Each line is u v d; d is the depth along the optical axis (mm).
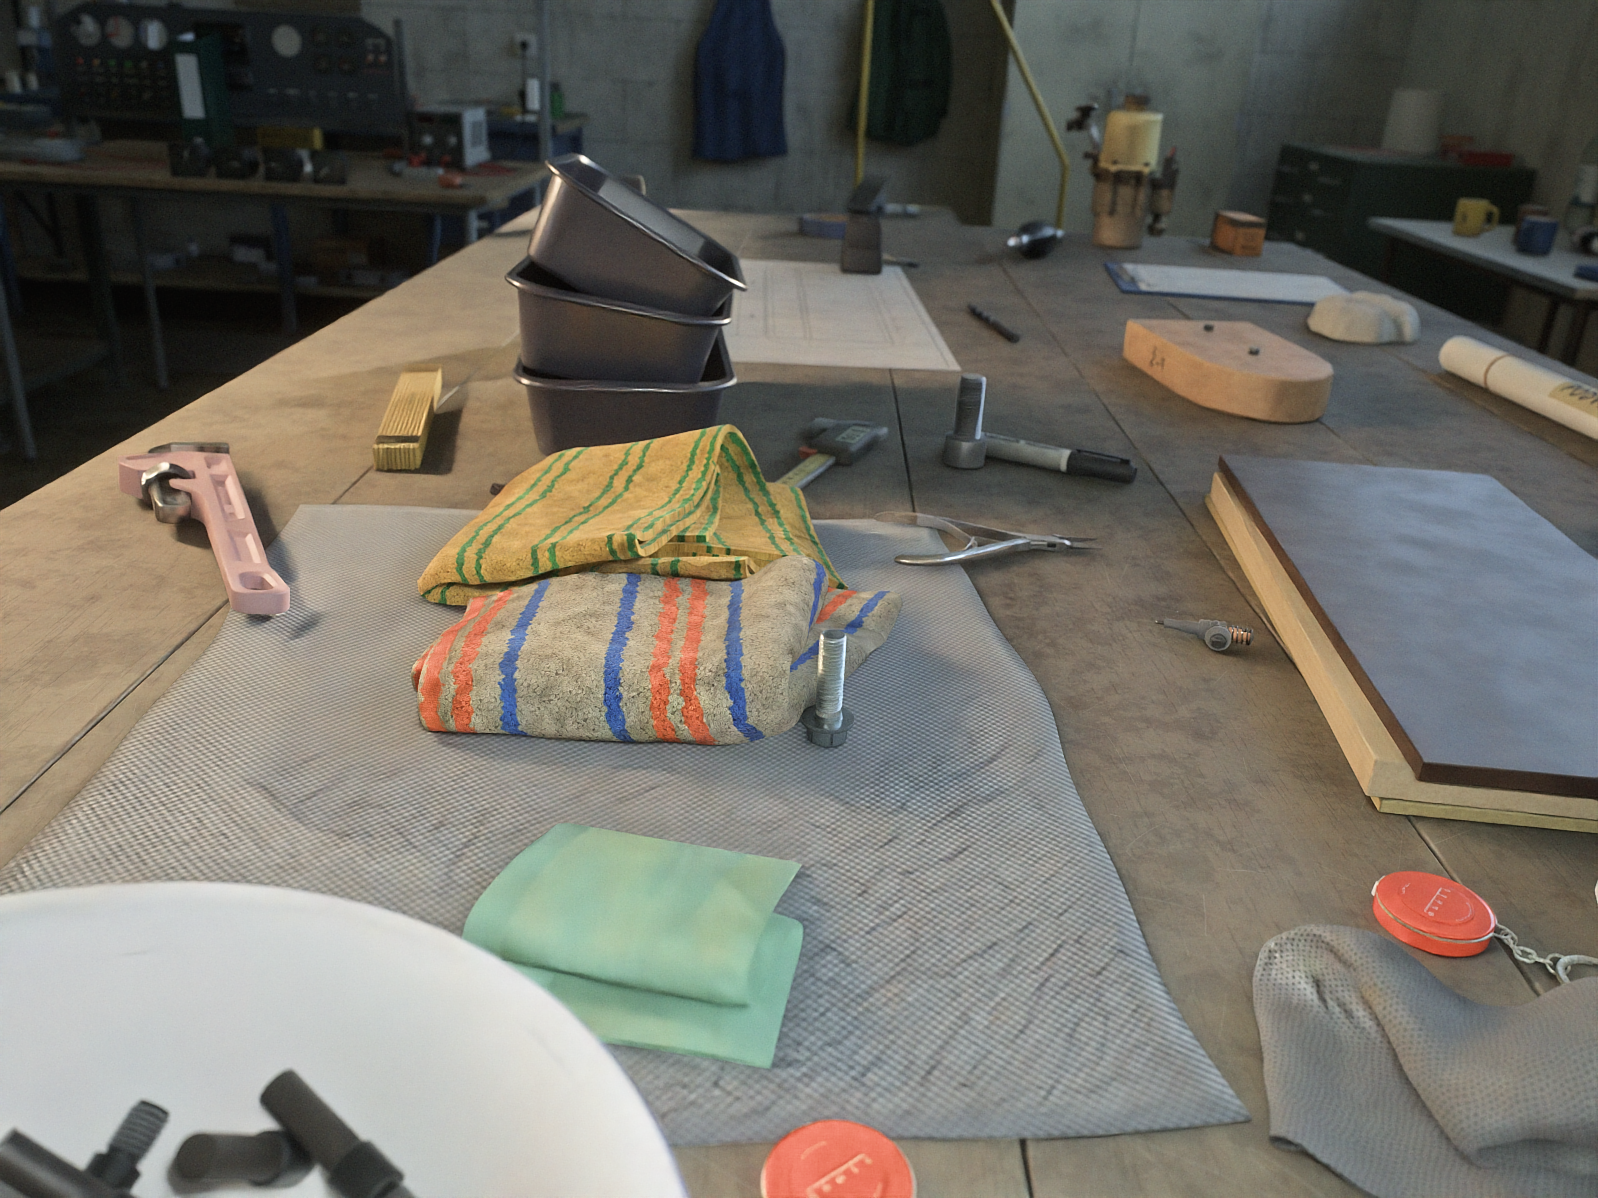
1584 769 508
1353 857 502
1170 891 476
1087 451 926
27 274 5199
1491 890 486
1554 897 484
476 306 1387
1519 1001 429
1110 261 1917
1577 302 2920
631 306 846
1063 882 474
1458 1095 354
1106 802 530
